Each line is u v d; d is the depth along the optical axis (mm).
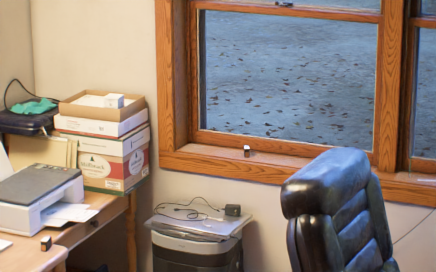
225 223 4236
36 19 4531
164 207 4495
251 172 4288
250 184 4329
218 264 4199
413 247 4104
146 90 4404
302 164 4245
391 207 4093
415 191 4010
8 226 3900
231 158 4327
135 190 4496
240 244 4332
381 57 4065
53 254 3470
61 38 4505
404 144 4132
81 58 4493
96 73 4483
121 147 4203
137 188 4573
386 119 4079
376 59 4087
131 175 4315
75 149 4288
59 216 4003
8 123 4236
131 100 4385
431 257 4084
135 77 4407
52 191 3998
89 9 4402
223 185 4385
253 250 4419
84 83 4525
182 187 4473
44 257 3446
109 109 4191
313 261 3015
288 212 3062
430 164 4111
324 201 3017
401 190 4034
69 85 4561
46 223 3942
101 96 4450
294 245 3035
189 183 4452
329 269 3011
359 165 3238
